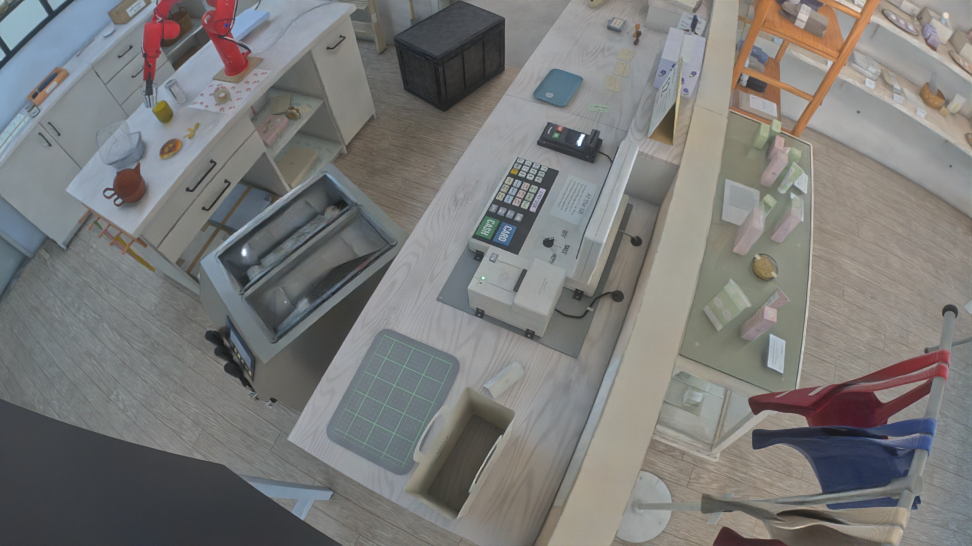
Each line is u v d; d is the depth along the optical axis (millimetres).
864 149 2488
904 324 1918
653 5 1556
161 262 1832
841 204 2313
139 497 518
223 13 1488
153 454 740
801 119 1381
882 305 1983
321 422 978
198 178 1643
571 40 1608
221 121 1642
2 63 1689
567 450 930
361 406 990
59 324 2152
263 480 1202
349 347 1062
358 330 1082
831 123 2503
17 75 1841
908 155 2286
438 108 2740
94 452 542
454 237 1195
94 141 2344
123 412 1897
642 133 1112
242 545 603
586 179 1271
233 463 1789
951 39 1498
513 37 3115
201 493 718
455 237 1195
